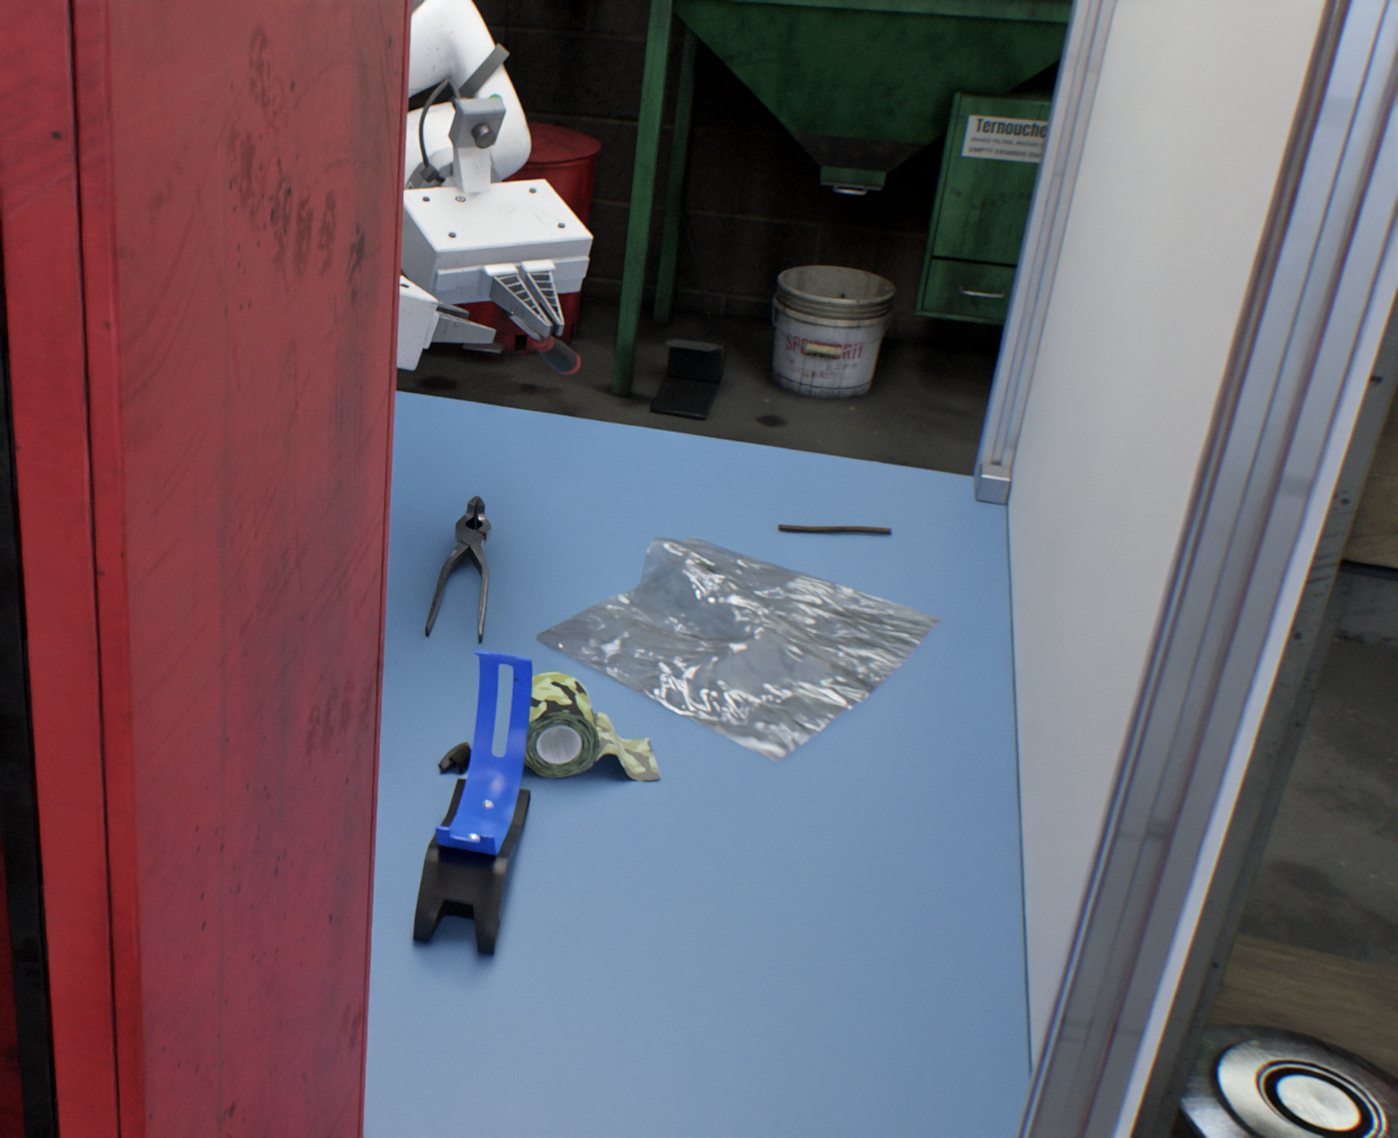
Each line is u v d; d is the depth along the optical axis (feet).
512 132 4.324
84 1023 1.255
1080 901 2.192
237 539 1.253
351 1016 1.857
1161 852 2.057
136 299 1.015
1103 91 4.411
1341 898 6.943
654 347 12.961
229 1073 1.461
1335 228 1.720
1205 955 3.662
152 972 1.237
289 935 1.567
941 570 4.659
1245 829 3.514
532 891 3.370
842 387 11.955
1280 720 3.396
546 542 4.797
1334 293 1.727
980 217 10.888
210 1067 1.408
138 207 0.996
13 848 1.891
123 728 1.121
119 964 1.215
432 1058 2.948
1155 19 3.663
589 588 4.546
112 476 1.041
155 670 1.144
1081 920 2.182
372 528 1.601
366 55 1.347
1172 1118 4.000
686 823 3.582
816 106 11.166
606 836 3.538
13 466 1.671
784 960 3.189
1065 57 4.591
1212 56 2.880
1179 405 2.636
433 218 4.045
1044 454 4.325
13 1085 2.204
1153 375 2.917
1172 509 2.549
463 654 4.220
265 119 1.164
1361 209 1.686
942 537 4.848
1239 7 2.710
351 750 1.666
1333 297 1.729
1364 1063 5.038
